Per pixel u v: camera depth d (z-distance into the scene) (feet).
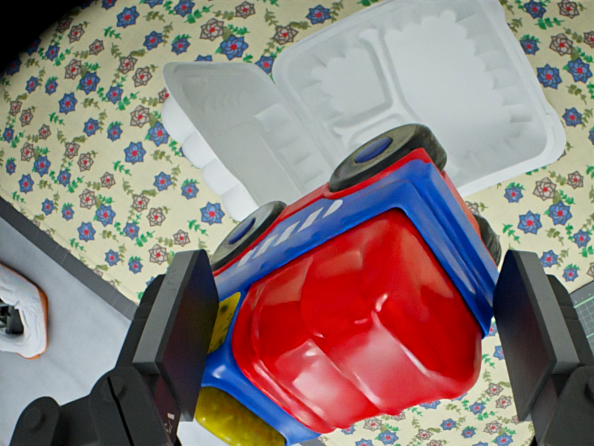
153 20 0.896
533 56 1.014
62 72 0.955
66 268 1.542
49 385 4.931
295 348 0.312
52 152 1.177
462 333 0.327
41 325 4.119
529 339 0.302
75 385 4.937
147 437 0.230
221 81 0.756
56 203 1.329
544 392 0.291
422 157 0.323
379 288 0.266
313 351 0.309
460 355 0.314
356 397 0.344
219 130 0.813
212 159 0.662
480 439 2.162
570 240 1.469
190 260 0.313
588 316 1.673
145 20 0.889
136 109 1.129
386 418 2.082
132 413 0.238
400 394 0.335
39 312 4.000
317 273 0.305
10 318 4.069
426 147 0.331
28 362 4.668
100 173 1.277
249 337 0.327
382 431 2.136
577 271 1.552
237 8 0.914
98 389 0.247
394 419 2.085
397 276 0.266
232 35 0.986
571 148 1.228
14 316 4.135
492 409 2.033
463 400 2.002
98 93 1.055
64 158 1.206
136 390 0.246
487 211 1.424
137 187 1.338
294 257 0.333
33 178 1.234
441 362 0.305
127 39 0.928
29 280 3.896
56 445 0.233
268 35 0.998
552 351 0.272
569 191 1.340
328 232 0.316
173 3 0.862
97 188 1.317
